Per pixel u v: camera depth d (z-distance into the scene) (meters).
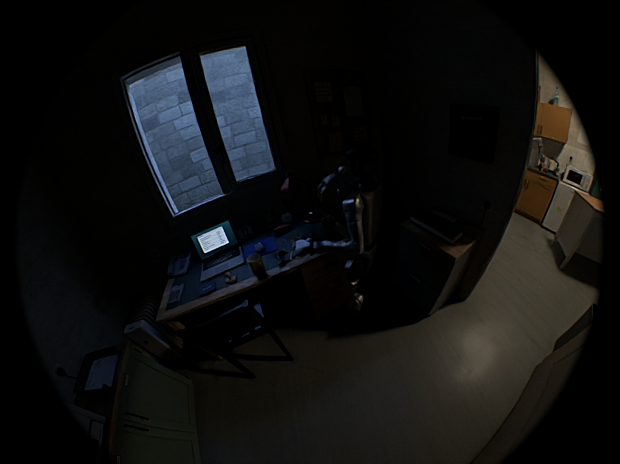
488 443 0.331
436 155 1.072
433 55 0.655
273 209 1.455
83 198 0.703
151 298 1.170
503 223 0.753
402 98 1.081
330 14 0.753
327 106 1.175
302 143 1.274
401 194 1.604
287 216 1.436
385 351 1.104
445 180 1.090
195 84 0.775
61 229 0.556
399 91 1.066
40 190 0.372
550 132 0.966
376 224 0.862
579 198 0.636
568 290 0.690
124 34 0.338
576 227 0.690
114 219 0.903
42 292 0.327
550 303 0.751
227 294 0.892
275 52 0.840
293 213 1.548
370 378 0.971
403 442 0.569
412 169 1.352
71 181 0.598
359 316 1.404
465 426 0.495
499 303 1.045
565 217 0.906
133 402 0.436
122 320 0.940
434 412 0.653
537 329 0.685
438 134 0.974
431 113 0.936
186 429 0.615
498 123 0.557
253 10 0.603
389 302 1.444
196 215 1.209
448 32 0.467
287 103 1.075
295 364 1.159
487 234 0.890
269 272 0.982
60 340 0.346
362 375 1.002
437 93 0.808
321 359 1.162
